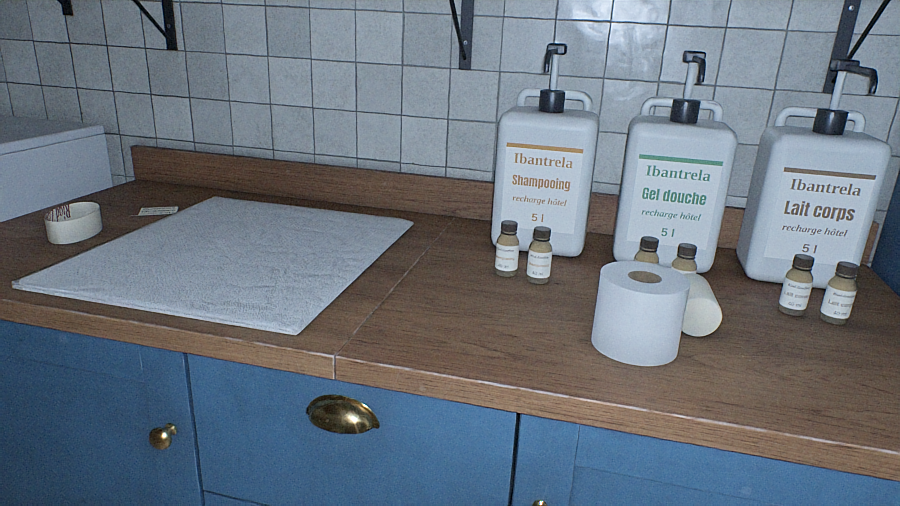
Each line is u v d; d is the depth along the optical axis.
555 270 1.080
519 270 1.073
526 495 0.805
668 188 1.044
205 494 0.947
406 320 0.879
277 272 0.994
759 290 1.038
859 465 0.662
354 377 0.782
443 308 0.920
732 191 1.210
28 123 1.421
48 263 1.010
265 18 1.319
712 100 1.080
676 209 1.053
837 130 0.987
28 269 0.984
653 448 0.738
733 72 1.141
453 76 1.265
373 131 1.344
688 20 1.131
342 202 1.397
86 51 1.448
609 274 0.808
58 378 0.951
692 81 1.028
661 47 1.156
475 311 0.915
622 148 1.232
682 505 0.763
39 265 1.001
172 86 1.424
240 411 0.874
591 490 0.788
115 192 1.400
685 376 0.771
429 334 0.843
